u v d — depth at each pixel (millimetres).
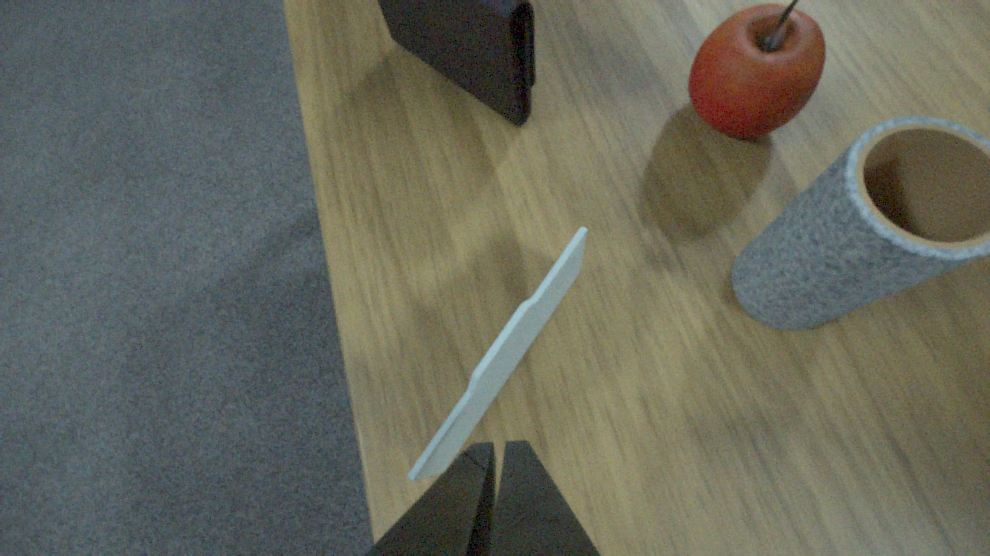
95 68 1370
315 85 312
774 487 211
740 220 253
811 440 215
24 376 1077
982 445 208
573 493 218
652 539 209
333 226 276
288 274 1093
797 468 212
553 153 277
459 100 296
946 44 274
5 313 1135
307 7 336
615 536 211
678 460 218
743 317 236
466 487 101
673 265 248
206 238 1146
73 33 1427
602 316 243
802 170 258
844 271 165
